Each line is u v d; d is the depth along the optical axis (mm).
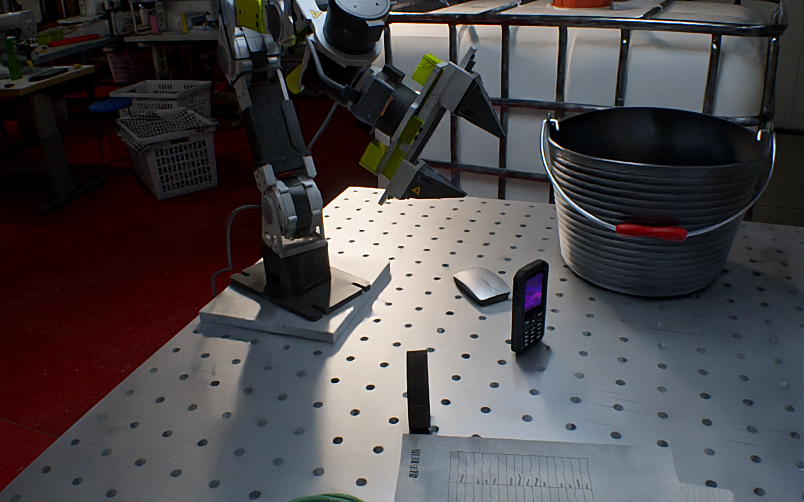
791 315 924
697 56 1560
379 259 1148
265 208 944
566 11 2003
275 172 925
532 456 695
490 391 805
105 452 742
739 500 629
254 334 947
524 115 1825
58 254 3277
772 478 650
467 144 1949
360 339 926
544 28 1804
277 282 1030
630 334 903
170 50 6600
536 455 695
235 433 758
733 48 1538
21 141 5377
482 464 692
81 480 702
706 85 1541
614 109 1135
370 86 612
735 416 741
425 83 667
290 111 937
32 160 4835
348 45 639
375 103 617
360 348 902
